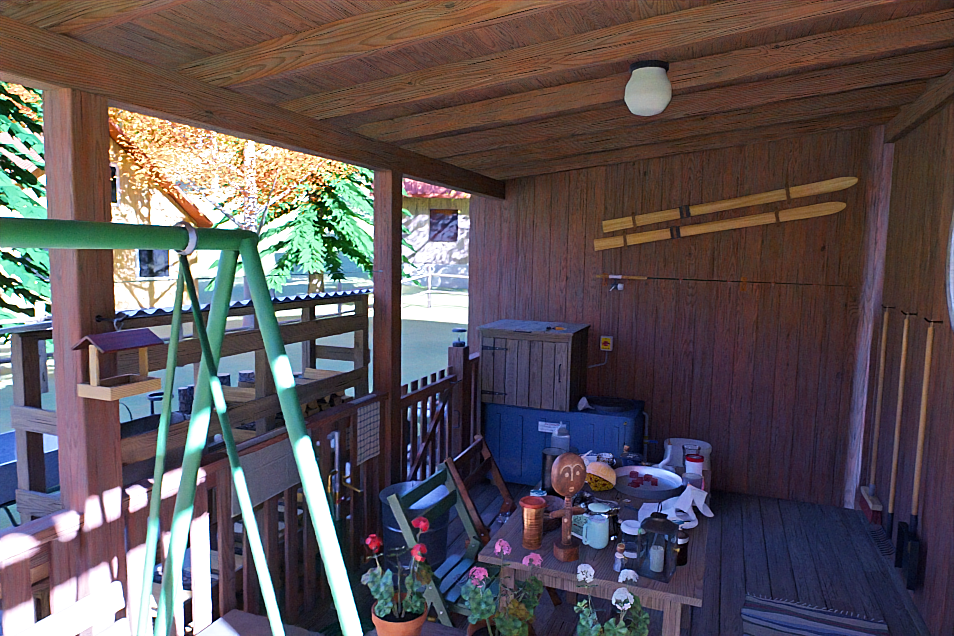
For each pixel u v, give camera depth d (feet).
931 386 10.258
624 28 7.617
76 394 5.940
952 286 8.957
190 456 5.069
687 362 15.468
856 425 14.232
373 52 6.797
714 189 14.910
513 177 16.437
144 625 4.669
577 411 14.585
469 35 7.583
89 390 5.751
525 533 6.957
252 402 8.745
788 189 14.265
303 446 4.660
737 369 15.060
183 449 7.964
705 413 15.414
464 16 6.292
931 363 10.323
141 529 6.675
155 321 7.280
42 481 7.279
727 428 15.256
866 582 11.108
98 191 5.951
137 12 5.378
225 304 4.802
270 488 8.561
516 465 15.164
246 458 8.096
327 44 6.892
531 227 16.627
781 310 14.601
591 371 16.364
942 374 9.779
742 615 9.967
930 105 10.439
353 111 9.076
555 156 14.004
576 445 14.575
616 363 16.112
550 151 14.036
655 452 15.937
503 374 15.018
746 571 11.445
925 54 9.754
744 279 14.794
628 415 14.302
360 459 10.684
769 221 14.477
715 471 15.442
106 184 6.024
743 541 12.674
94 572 6.116
